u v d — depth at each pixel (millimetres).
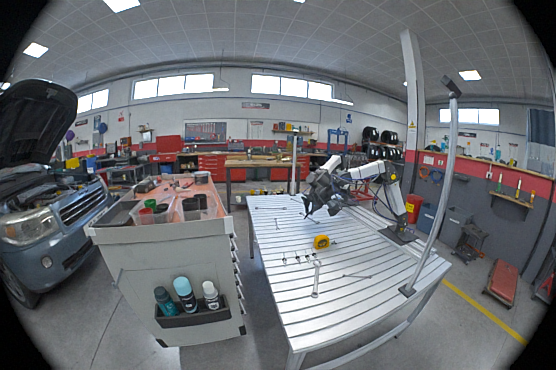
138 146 4464
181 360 550
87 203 958
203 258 555
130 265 425
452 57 2121
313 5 2016
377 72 4535
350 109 5947
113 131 4041
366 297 480
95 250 1239
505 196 907
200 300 569
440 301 869
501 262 807
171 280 508
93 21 927
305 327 385
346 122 6028
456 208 1777
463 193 1698
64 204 645
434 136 5733
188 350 637
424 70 3355
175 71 4198
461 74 2560
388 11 1690
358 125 6185
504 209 982
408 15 1574
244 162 2882
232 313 674
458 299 793
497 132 2723
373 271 613
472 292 775
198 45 3330
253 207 1328
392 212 852
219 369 559
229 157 3264
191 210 536
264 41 3482
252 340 808
